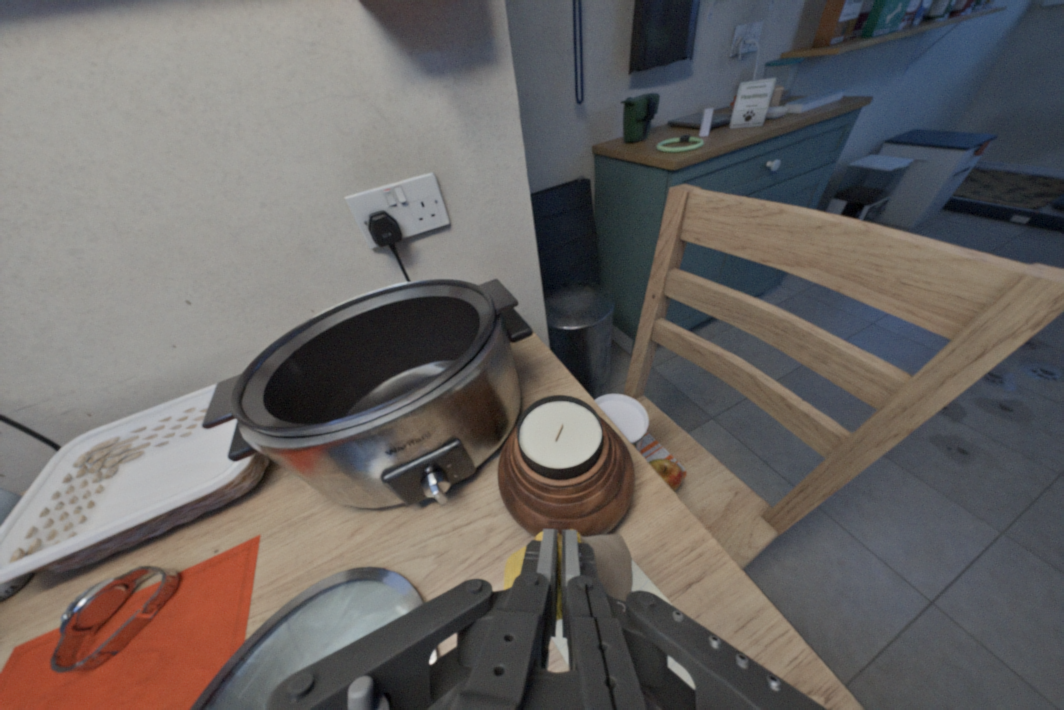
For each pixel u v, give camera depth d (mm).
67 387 478
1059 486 899
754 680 70
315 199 476
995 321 276
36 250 386
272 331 558
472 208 583
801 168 1159
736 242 468
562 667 272
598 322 952
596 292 1027
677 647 80
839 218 365
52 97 330
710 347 572
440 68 451
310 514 408
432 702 84
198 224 436
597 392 1189
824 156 1176
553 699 68
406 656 80
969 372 299
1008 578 781
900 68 1665
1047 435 1001
